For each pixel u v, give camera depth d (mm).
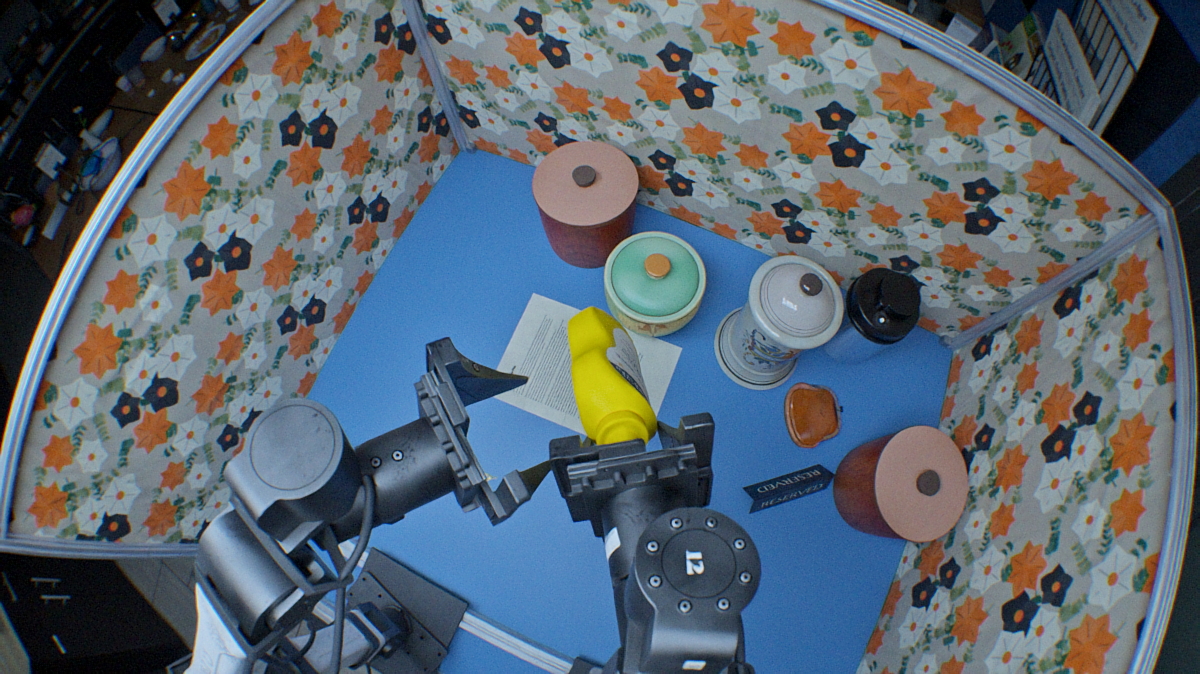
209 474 650
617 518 293
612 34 601
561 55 675
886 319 709
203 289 541
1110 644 259
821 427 821
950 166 534
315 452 220
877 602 737
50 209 1143
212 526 231
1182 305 292
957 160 518
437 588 726
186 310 522
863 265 820
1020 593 437
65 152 1261
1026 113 398
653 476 294
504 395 860
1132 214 390
